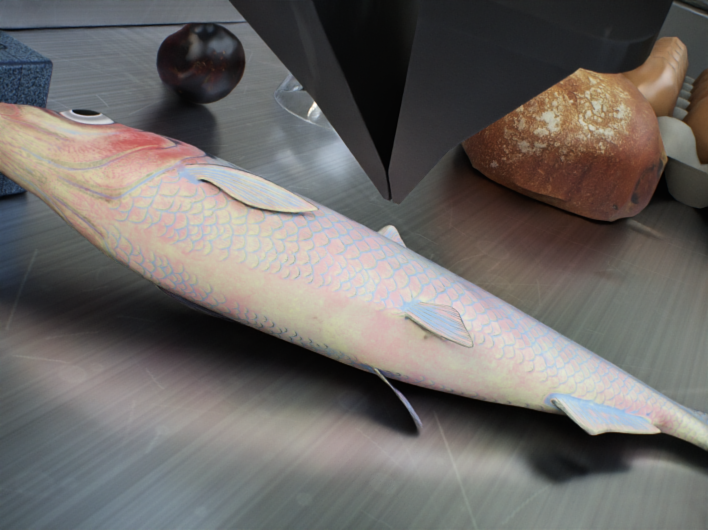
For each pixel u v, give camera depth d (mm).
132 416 175
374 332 202
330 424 195
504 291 294
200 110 352
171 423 177
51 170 197
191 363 198
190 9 461
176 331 207
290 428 189
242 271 195
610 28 102
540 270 322
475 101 124
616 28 102
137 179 194
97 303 206
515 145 383
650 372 276
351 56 137
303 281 197
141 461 165
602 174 383
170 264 197
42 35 368
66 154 197
